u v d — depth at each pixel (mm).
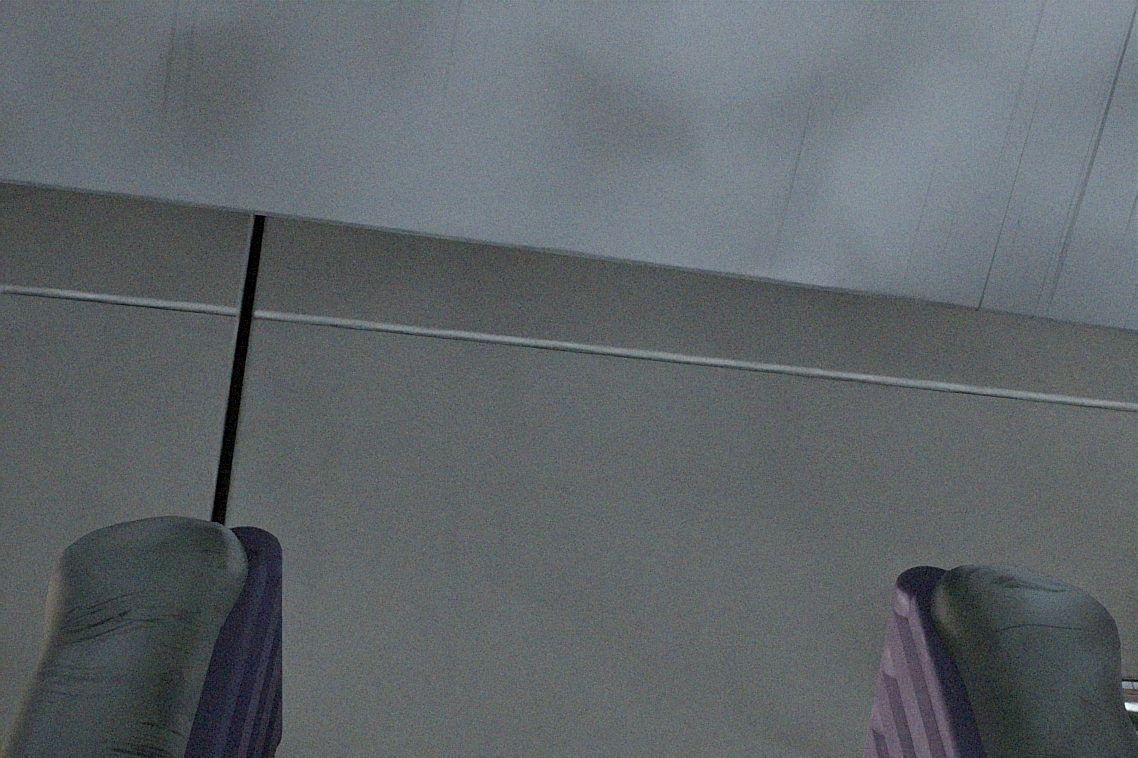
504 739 413
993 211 399
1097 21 382
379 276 583
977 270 404
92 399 502
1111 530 522
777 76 383
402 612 446
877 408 560
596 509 494
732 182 392
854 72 384
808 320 600
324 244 596
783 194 394
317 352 540
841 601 475
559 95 382
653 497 503
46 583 434
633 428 530
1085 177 397
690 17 377
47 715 111
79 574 121
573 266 608
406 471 496
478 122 383
